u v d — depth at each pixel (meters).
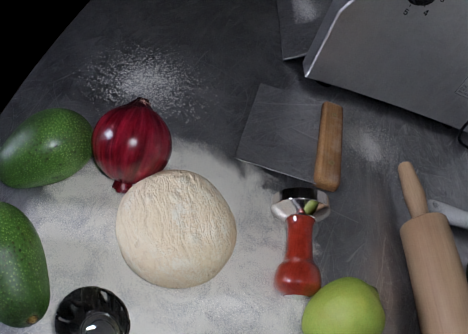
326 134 0.403
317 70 0.472
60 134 0.255
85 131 0.277
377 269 0.324
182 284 0.251
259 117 0.415
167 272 0.240
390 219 0.372
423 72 0.451
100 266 0.257
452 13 0.369
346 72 0.469
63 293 0.234
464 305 0.252
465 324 0.241
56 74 0.378
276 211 0.307
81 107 0.357
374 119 0.490
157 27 0.493
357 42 0.427
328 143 0.393
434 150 0.490
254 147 0.381
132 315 0.240
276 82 0.478
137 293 0.253
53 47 0.408
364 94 0.499
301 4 0.610
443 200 0.420
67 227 0.269
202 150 0.363
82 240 0.266
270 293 0.282
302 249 0.276
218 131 0.387
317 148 0.395
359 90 0.493
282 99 0.448
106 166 0.270
